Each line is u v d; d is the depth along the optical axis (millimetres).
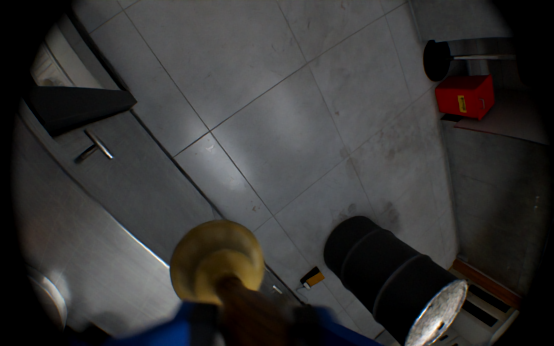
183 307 81
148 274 276
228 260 161
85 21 793
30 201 203
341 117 1386
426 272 1121
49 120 231
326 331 75
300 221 1492
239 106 1140
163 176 694
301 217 1486
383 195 1726
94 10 794
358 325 2141
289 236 1492
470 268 2415
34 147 193
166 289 291
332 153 1436
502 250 1839
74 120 332
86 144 373
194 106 1061
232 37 1036
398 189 1775
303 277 1637
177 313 77
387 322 1137
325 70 1260
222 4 977
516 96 1468
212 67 1042
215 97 1085
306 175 1408
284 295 1163
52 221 217
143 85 955
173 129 1054
